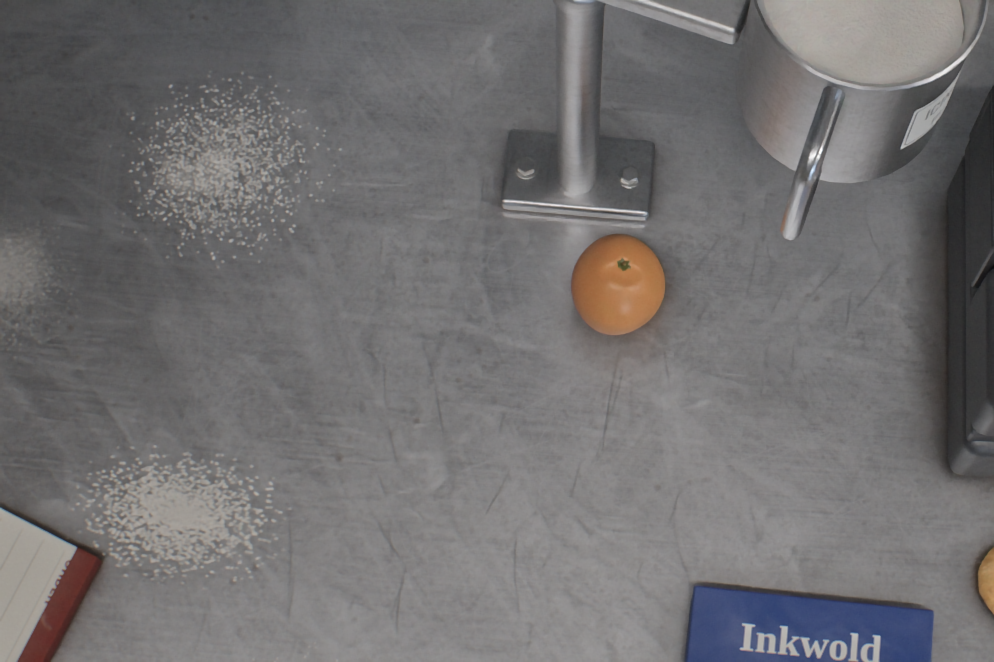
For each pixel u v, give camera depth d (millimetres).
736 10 724
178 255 874
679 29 979
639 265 860
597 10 743
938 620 850
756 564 849
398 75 940
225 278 873
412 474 843
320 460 839
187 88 917
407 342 873
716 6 724
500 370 874
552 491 850
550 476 853
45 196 877
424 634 809
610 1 726
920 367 909
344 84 932
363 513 830
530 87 948
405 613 812
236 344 858
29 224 868
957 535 871
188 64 924
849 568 855
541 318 890
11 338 840
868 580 854
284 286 876
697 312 904
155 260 871
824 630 821
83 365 840
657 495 857
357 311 876
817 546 858
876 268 931
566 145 864
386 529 829
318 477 835
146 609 792
